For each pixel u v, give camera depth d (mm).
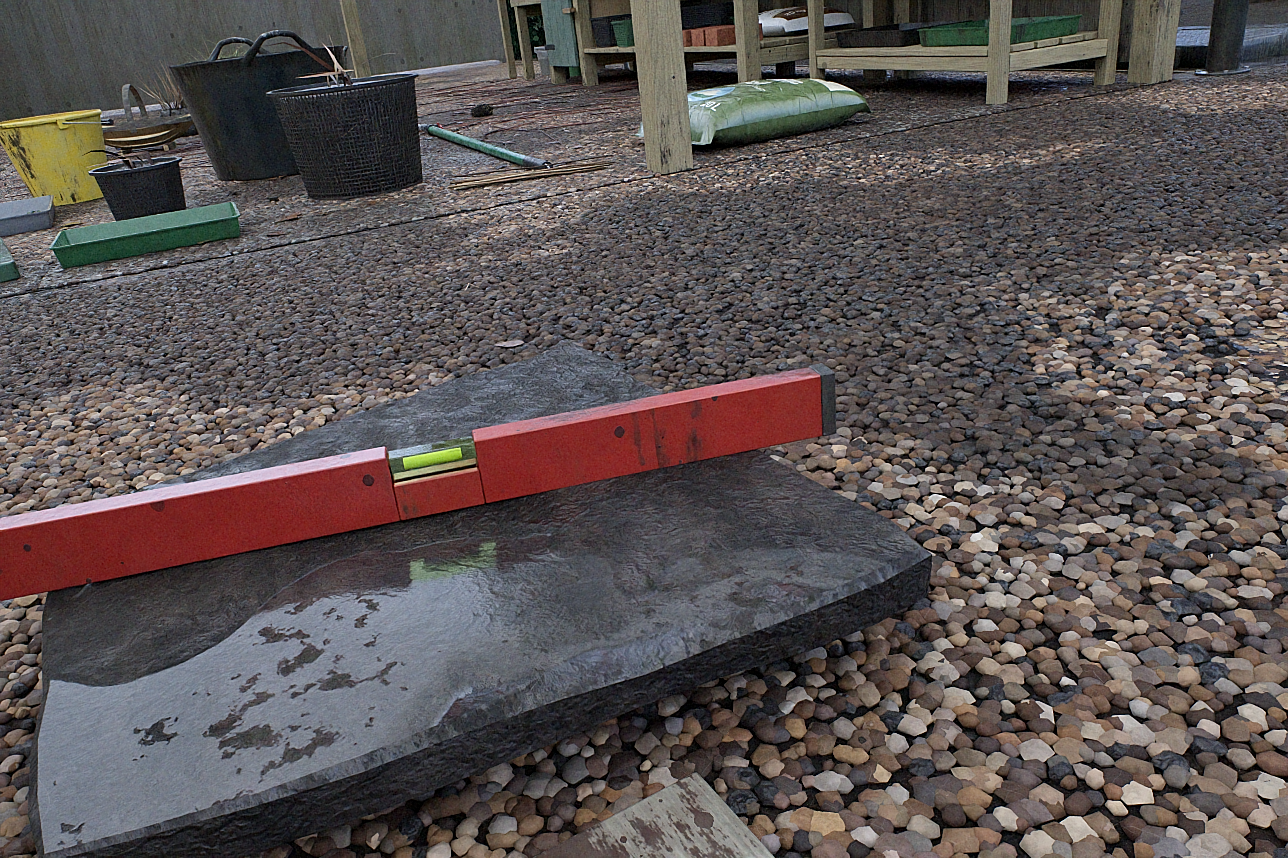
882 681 572
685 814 479
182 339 1439
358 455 652
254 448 1025
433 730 467
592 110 3936
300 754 461
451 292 1517
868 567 553
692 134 2586
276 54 2894
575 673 501
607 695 501
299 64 2949
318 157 2461
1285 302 1078
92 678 535
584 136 3194
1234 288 1138
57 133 2922
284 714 489
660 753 536
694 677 523
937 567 675
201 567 636
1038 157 2012
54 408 1199
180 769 460
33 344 1501
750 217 1793
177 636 565
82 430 1120
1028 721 533
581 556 602
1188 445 799
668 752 538
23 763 596
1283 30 3332
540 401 844
